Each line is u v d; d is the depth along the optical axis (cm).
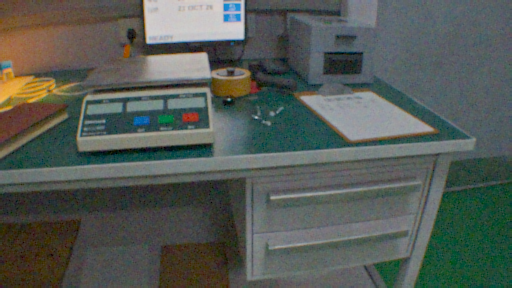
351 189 75.4
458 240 157.1
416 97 165.0
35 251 117.4
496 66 165.3
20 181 61.4
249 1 126.5
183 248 127.3
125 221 141.3
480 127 179.1
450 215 174.8
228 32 114.6
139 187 155.3
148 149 68.8
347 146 70.7
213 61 127.2
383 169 77.5
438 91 165.7
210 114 69.8
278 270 84.8
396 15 146.9
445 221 170.5
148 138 66.0
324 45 102.8
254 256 81.7
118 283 109.7
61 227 130.7
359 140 72.5
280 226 79.3
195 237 134.1
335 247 81.2
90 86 69.7
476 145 183.7
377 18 140.5
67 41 125.2
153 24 109.6
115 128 65.9
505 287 128.3
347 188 75.7
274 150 68.9
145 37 110.9
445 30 153.1
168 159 65.3
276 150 68.9
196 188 160.0
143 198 157.8
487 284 131.0
